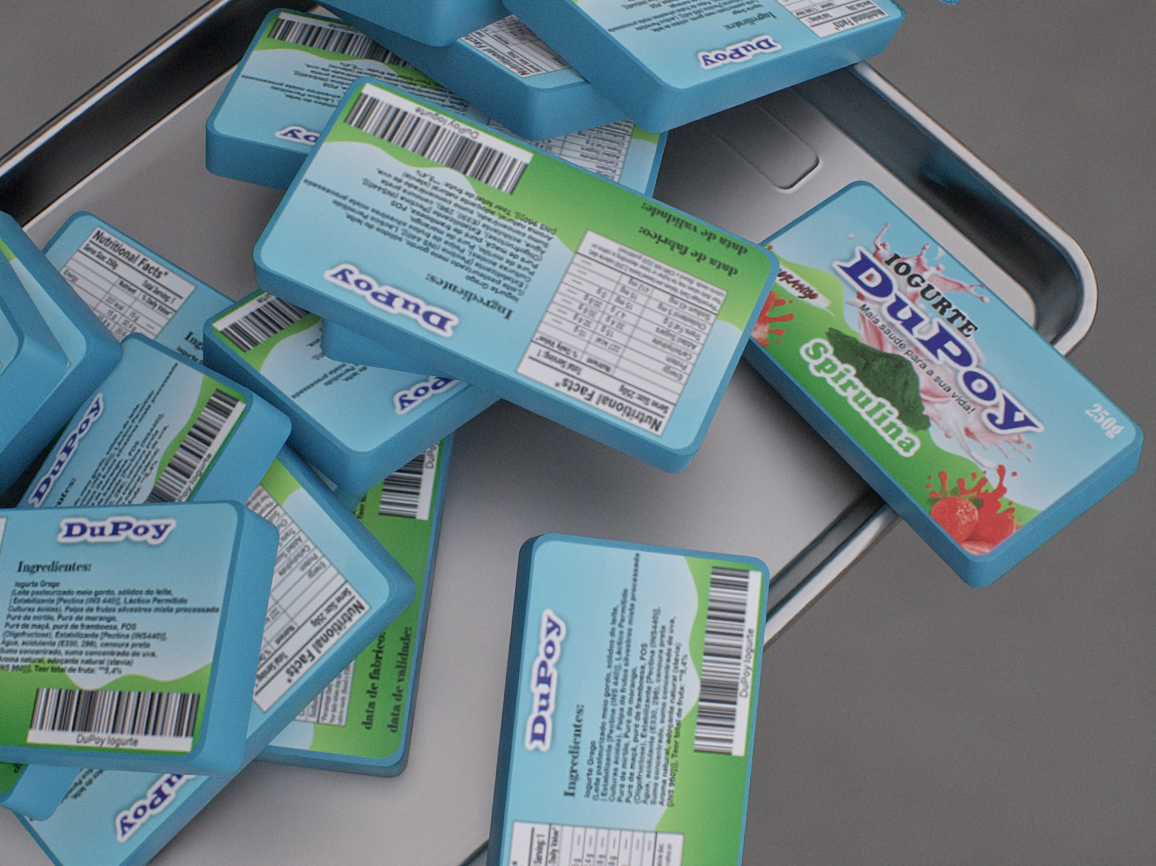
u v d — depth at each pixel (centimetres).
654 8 61.6
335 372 59.0
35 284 58.9
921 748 61.2
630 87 59.4
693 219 58.5
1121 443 59.4
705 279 57.9
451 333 56.4
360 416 58.0
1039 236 66.0
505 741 56.5
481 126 58.9
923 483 59.8
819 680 62.1
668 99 58.8
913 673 62.2
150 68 68.4
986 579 59.0
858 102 68.9
